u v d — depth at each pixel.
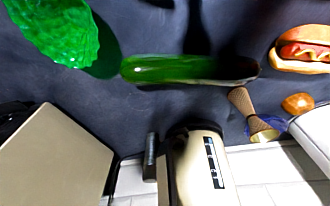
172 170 0.245
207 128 0.344
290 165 0.416
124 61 0.183
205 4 0.177
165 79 0.195
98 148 0.384
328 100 0.321
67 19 0.183
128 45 0.209
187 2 0.174
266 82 0.277
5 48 0.208
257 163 0.434
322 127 0.311
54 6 0.173
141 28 0.193
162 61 0.186
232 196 0.254
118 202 0.440
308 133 0.332
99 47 0.210
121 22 0.187
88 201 0.326
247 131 0.370
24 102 0.286
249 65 0.198
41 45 0.206
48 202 0.246
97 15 0.180
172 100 0.302
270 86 0.285
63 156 0.283
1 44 0.204
